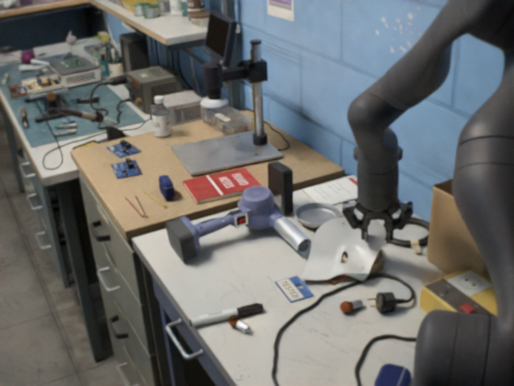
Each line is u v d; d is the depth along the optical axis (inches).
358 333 44.55
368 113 39.46
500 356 22.91
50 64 110.70
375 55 58.25
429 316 24.70
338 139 67.65
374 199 45.39
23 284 110.32
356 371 40.86
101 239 67.12
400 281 49.43
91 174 68.65
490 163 25.73
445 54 32.90
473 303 43.60
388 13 55.04
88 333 89.18
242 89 85.59
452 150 52.38
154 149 73.80
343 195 62.25
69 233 81.83
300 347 43.57
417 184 57.70
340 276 50.53
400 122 57.59
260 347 43.76
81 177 74.71
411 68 35.03
